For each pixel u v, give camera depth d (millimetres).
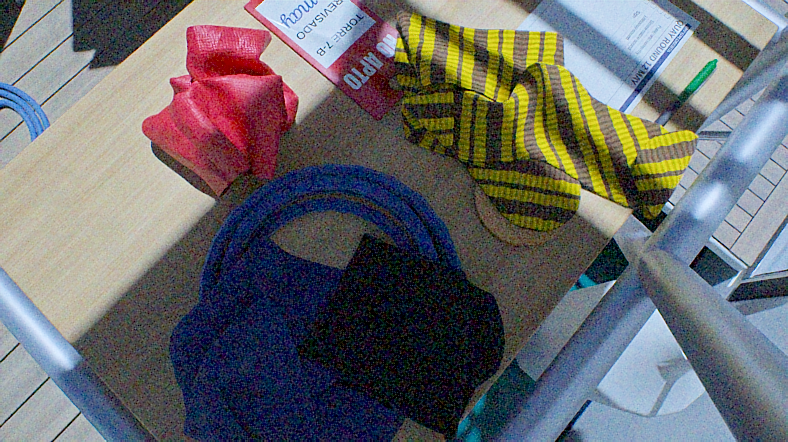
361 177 454
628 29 516
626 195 472
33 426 1296
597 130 485
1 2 1600
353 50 508
